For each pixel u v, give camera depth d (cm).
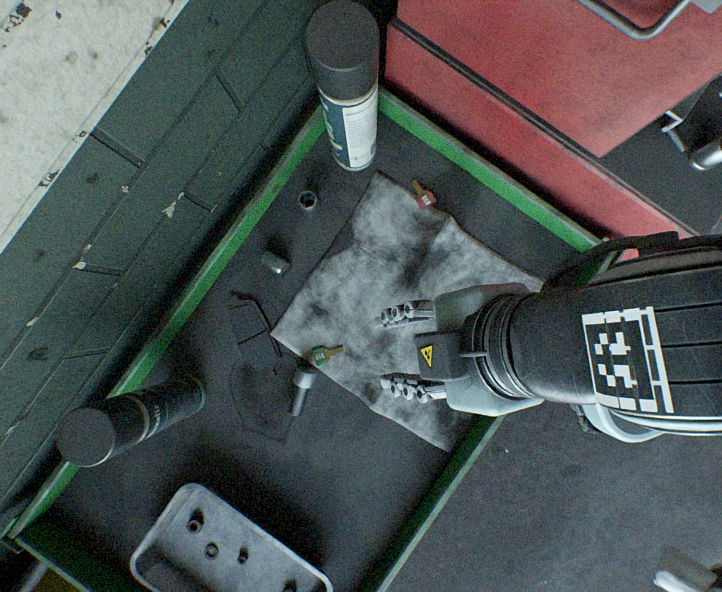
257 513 55.9
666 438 139.5
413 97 55.3
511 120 46.5
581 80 36.9
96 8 24.6
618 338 15.9
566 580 137.8
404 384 36.3
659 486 138.9
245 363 56.6
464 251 57.0
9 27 21.4
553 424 139.6
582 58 34.9
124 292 45.9
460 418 56.2
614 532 138.3
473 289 25.1
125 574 55.6
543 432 139.5
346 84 36.0
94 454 36.4
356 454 56.2
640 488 138.9
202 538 54.7
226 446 56.2
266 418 56.3
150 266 47.2
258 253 57.2
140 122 32.9
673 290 14.4
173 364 56.6
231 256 56.7
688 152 44.8
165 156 38.0
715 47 27.7
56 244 33.1
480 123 50.8
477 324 24.2
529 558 138.0
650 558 138.0
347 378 56.4
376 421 56.3
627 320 15.5
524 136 47.6
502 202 57.4
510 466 139.1
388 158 57.6
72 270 36.5
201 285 53.9
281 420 56.3
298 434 56.3
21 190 27.6
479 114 49.3
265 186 53.2
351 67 34.1
